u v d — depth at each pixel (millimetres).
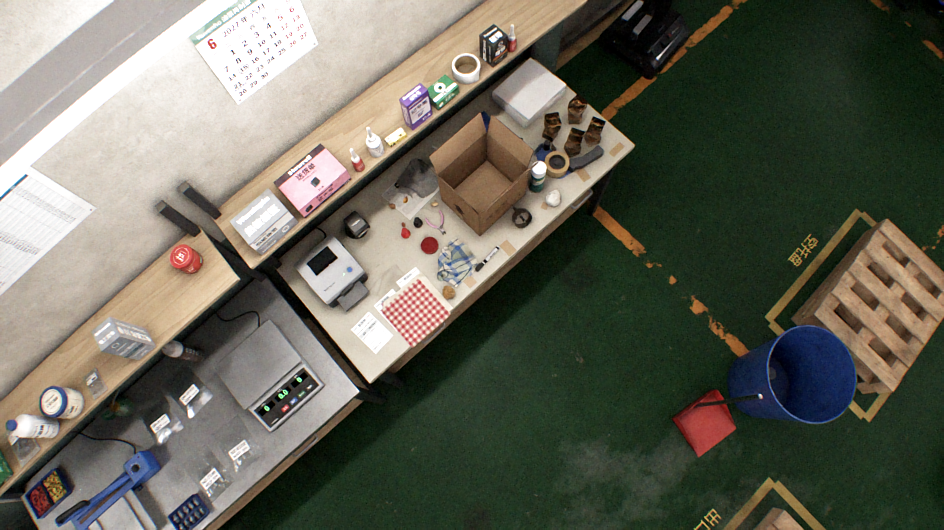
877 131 3326
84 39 601
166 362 2228
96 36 601
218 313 2284
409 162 2458
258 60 1465
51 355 1661
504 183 2404
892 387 2597
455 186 2391
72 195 1318
